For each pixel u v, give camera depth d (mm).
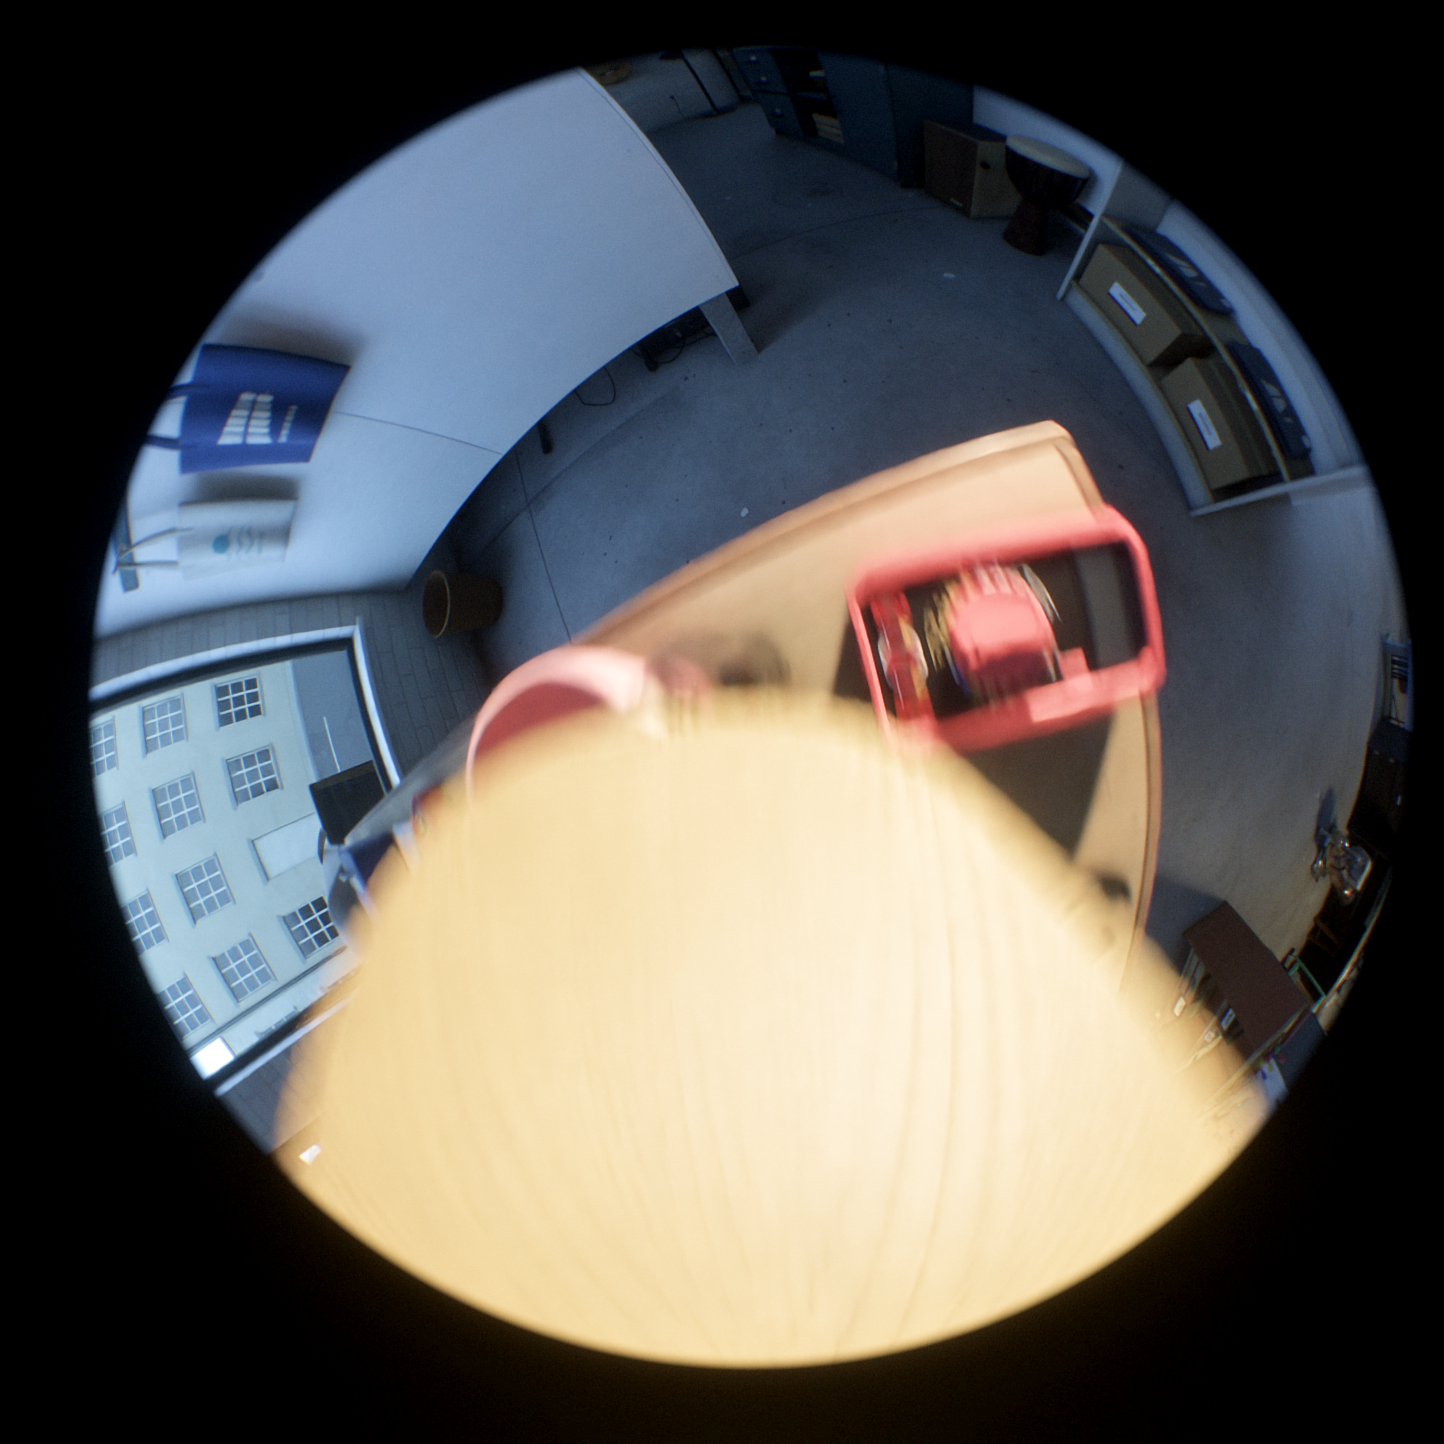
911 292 670
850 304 747
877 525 148
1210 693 643
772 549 164
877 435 864
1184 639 664
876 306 726
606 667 143
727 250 762
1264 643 476
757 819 52
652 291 508
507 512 1282
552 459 1169
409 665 1120
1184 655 673
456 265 197
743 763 66
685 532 1087
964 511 135
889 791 54
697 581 177
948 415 784
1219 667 610
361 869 325
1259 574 433
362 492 572
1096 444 640
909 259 611
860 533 151
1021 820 154
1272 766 498
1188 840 733
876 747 67
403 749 1016
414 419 504
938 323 688
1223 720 626
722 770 64
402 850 382
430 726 1156
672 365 963
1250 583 470
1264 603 445
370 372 288
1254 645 508
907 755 62
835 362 830
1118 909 139
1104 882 131
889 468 880
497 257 235
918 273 628
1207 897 689
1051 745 143
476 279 259
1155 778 124
